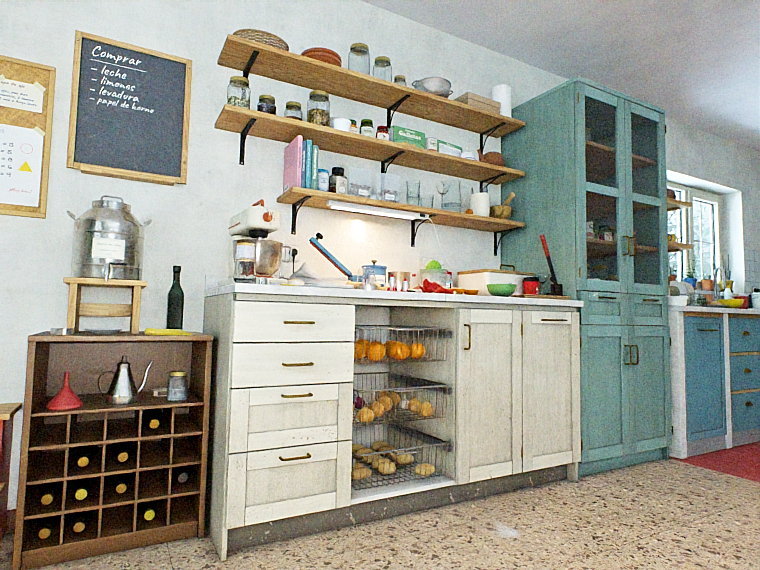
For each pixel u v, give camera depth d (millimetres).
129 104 1985
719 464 2706
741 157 4520
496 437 2111
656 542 1730
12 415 1589
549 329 2309
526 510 1998
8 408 1633
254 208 1855
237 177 2199
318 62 2166
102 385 1887
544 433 2256
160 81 2049
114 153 1949
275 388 1633
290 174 2189
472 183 2885
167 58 2061
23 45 1828
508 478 2214
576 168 2499
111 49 1964
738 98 3596
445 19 2715
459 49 2890
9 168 1778
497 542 1706
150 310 1994
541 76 3231
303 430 1674
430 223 2718
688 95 3564
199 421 1787
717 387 3032
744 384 3184
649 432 2683
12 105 1792
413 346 2068
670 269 3945
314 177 2145
